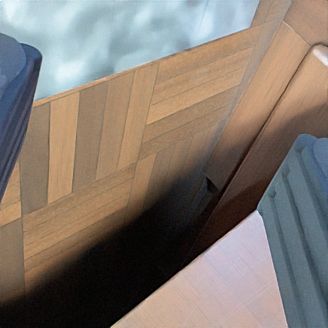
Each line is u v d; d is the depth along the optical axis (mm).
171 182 608
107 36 338
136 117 462
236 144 592
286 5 495
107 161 483
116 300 778
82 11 309
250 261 323
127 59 367
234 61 505
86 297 690
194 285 318
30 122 376
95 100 407
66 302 658
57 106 383
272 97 541
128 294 795
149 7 344
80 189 487
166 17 363
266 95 546
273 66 529
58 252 547
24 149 393
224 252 325
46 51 312
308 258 70
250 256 324
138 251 695
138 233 652
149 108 466
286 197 79
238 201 588
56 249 540
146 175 554
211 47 461
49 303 625
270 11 483
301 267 71
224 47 475
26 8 281
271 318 309
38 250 517
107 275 684
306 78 486
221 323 309
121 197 552
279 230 80
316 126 494
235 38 477
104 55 349
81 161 455
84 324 761
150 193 592
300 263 71
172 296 316
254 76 548
